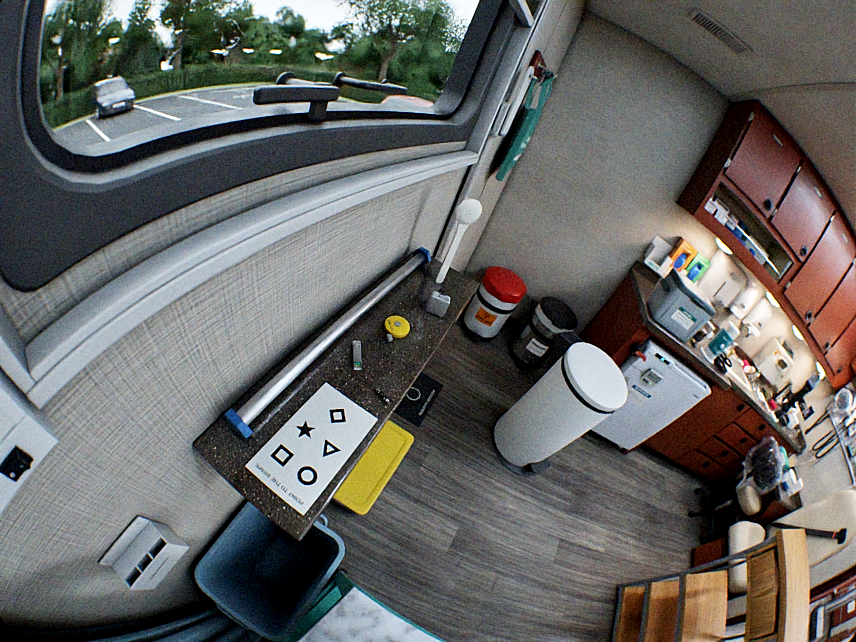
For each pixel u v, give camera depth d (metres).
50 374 0.078
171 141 0.157
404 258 0.805
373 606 0.381
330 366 0.494
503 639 0.750
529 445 1.310
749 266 1.018
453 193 0.879
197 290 0.240
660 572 1.043
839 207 0.495
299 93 0.222
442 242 1.024
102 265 0.129
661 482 1.583
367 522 1.050
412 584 0.895
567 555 1.116
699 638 0.381
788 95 0.372
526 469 1.442
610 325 1.608
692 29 0.538
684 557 1.120
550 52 0.898
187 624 0.262
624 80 1.113
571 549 1.144
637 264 1.612
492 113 0.648
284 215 0.256
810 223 0.671
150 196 0.142
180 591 0.349
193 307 0.244
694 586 0.613
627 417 1.482
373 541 0.996
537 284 2.023
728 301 1.314
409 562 0.967
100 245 0.117
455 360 1.878
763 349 1.338
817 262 0.711
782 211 0.768
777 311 1.193
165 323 0.214
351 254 0.519
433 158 0.541
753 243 0.971
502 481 1.371
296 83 0.261
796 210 0.707
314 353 0.466
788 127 0.534
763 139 0.675
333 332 0.506
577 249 1.772
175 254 0.174
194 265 0.184
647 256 1.508
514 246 1.955
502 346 2.110
